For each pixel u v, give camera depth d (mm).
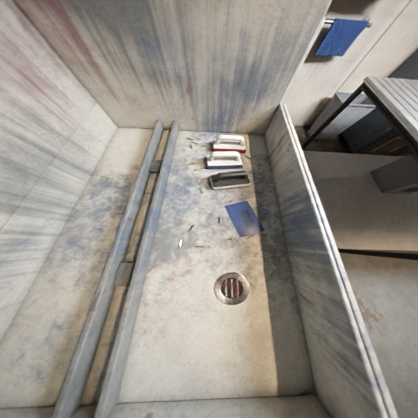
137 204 360
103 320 259
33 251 285
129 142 485
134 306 260
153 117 472
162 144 489
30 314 265
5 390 221
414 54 1102
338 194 1103
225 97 403
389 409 152
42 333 254
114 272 284
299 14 254
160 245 334
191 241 343
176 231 352
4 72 237
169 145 429
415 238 967
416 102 638
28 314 264
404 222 1020
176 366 244
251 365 250
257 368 248
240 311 284
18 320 260
